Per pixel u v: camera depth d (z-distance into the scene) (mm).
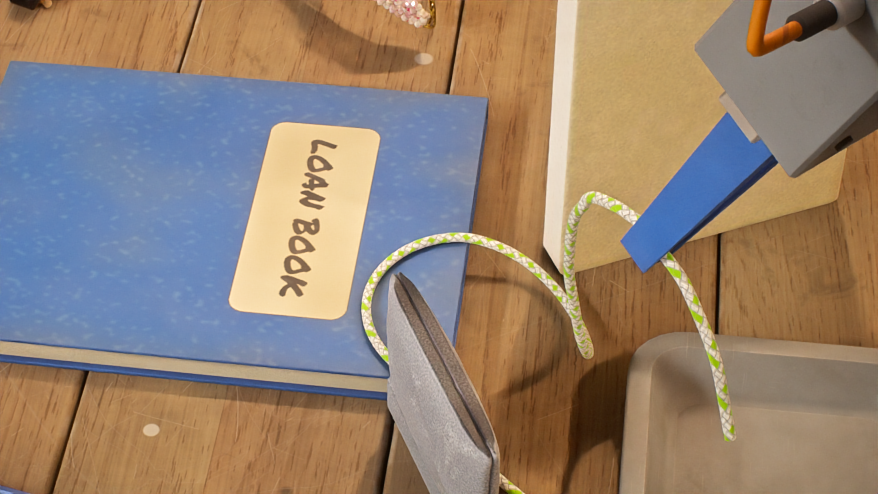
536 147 1078
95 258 1005
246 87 1090
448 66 1125
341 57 1131
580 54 923
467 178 1039
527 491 922
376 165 1047
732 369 945
